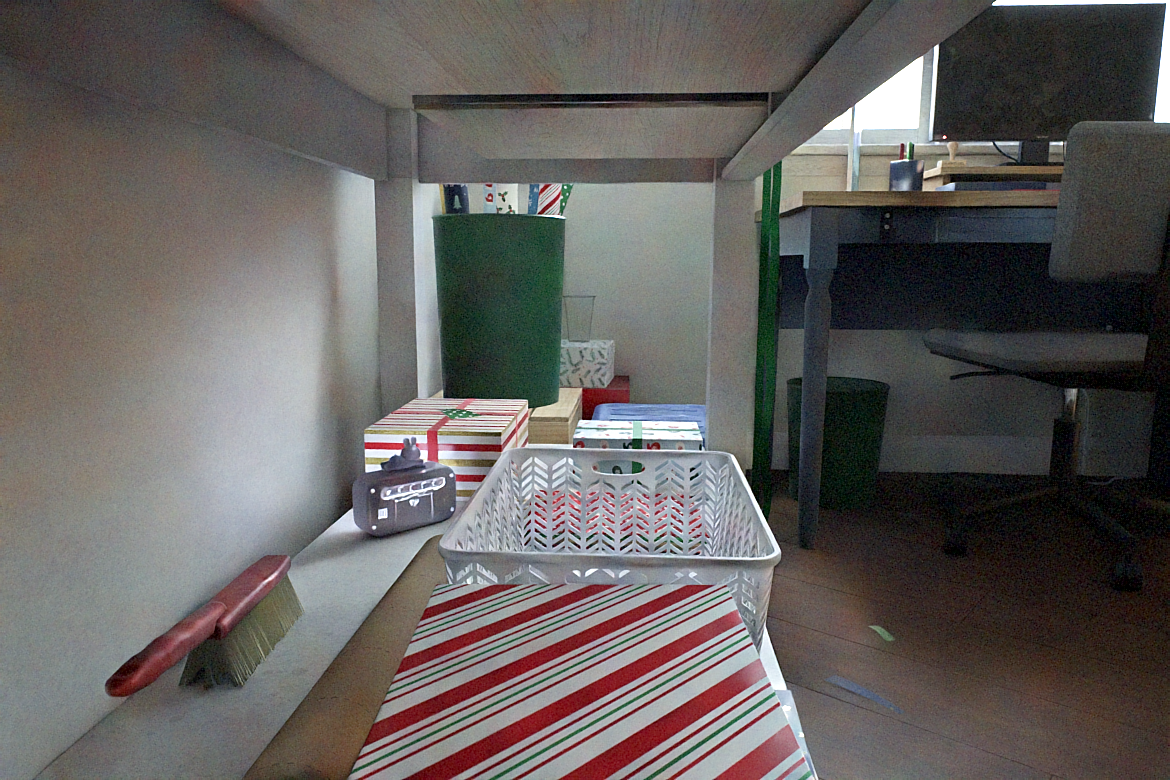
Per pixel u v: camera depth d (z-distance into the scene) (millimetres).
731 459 848
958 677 1204
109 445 849
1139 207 1423
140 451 902
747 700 313
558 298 1844
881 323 2263
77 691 805
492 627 374
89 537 820
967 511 1720
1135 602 1476
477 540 698
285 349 1268
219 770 568
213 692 671
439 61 736
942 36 524
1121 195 1417
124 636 878
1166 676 1210
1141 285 2169
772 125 880
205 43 853
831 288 2257
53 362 766
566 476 888
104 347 838
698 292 2368
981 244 2215
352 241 1556
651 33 643
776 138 953
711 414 1502
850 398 1966
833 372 2379
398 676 329
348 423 1548
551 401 1865
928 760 1002
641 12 589
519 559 568
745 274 1460
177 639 608
